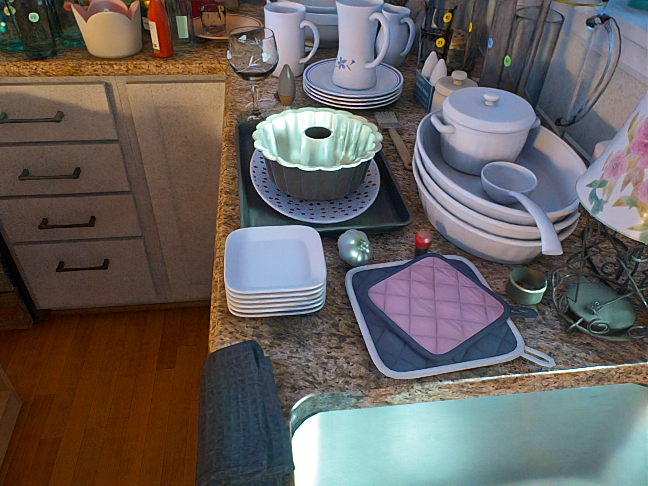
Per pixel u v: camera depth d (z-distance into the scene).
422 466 0.639
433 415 0.575
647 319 0.616
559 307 0.596
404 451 0.612
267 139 0.778
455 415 0.580
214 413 0.467
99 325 1.757
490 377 0.543
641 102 0.470
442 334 0.550
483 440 0.621
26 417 1.483
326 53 1.279
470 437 0.613
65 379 1.586
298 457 0.554
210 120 1.323
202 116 1.313
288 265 0.600
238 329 0.581
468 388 0.547
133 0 1.323
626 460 0.639
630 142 0.470
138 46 1.222
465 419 0.588
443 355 0.529
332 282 0.645
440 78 0.927
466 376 0.543
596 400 0.600
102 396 1.545
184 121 1.316
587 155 0.917
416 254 0.687
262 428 0.460
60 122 1.268
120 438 1.444
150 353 1.674
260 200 0.775
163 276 1.651
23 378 1.583
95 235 1.493
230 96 1.062
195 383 1.592
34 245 1.488
